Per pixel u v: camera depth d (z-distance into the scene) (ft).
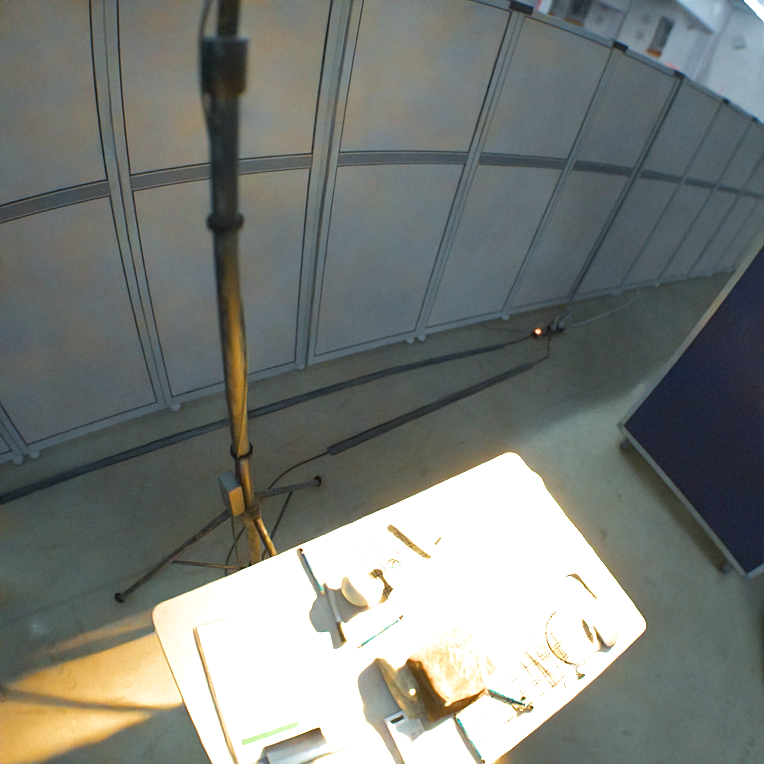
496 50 4.614
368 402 7.504
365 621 3.035
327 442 6.873
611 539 6.769
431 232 6.676
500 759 4.606
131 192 3.965
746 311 5.132
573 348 9.607
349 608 3.070
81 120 3.157
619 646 3.215
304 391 7.389
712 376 5.871
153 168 3.919
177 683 2.532
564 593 3.422
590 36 4.885
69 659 4.314
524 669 3.003
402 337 8.342
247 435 2.876
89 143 3.363
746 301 5.087
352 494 6.423
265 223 5.153
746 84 23.170
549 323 9.998
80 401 5.536
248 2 3.082
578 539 3.758
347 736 2.545
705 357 5.879
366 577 3.048
